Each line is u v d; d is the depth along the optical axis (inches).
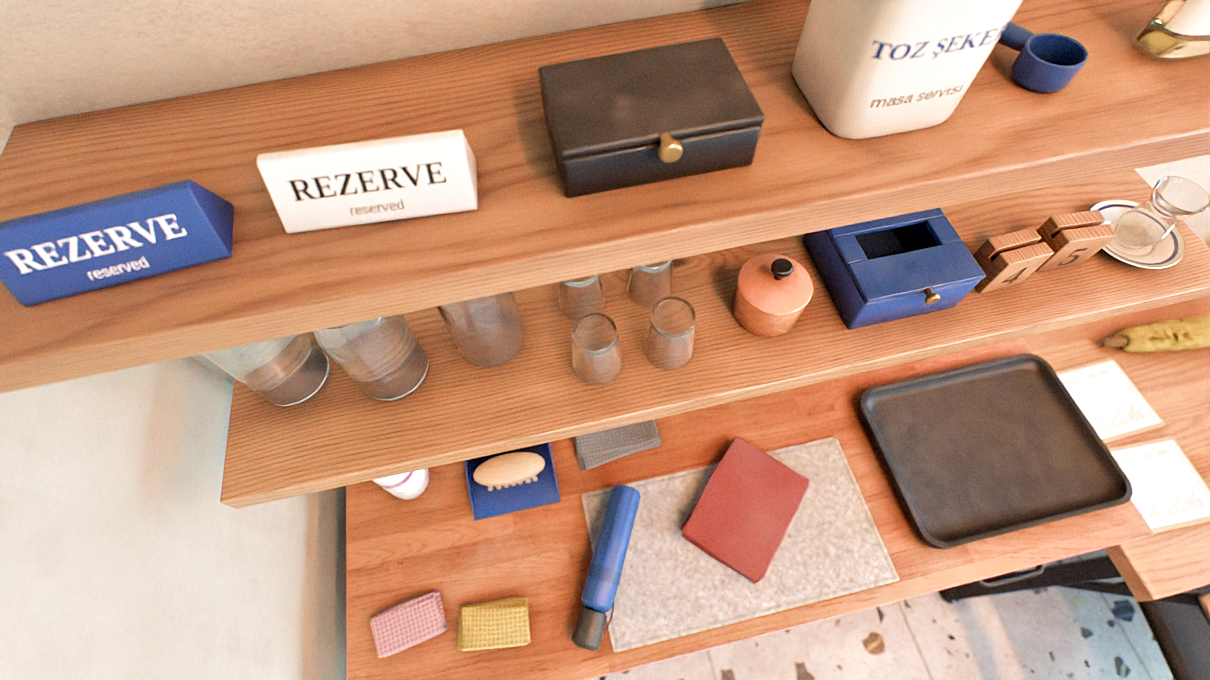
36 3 14.92
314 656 35.76
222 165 16.14
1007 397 39.26
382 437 24.79
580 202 14.90
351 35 17.45
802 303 24.71
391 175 14.05
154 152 16.52
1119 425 44.57
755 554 34.20
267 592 32.21
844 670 62.20
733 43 18.04
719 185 15.02
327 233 14.71
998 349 41.86
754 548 34.38
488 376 26.08
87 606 20.87
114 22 15.74
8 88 16.58
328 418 25.33
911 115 15.19
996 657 62.25
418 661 33.19
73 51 16.13
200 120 17.16
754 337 26.58
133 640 22.57
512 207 14.90
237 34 16.71
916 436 38.13
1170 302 27.72
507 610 33.46
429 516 37.37
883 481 37.39
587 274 15.10
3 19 15.04
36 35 15.57
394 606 34.72
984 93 16.47
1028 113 15.99
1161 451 43.42
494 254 14.15
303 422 25.28
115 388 24.29
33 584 19.03
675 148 13.36
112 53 16.41
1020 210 29.78
